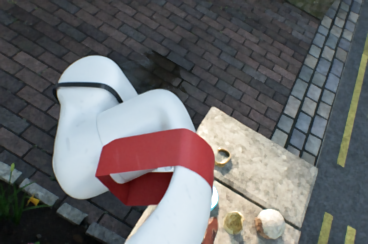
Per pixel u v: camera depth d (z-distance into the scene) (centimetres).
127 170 33.4
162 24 310.4
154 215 29.6
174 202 30.3
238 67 306.8
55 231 178.0
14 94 228.2
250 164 124.6
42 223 178.7
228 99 281.0
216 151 123.8
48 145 214.1
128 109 37.1
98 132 36.7
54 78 243.8
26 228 175.9
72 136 37.4
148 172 40.9
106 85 40.2
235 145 127.6
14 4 273.7
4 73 234.3
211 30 325.7
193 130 36.9
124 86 42.6
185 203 30.7
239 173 121.2
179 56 293.1
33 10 275.9
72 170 36.5
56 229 178.6
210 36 320.1
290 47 346.7
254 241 108.3
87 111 40.0
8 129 213.2
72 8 289.1
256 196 118.0
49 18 275.1
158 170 52.1
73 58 258.9
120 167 33.9
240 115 274.6
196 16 331.3
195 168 32.5
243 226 110.2
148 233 28.9
